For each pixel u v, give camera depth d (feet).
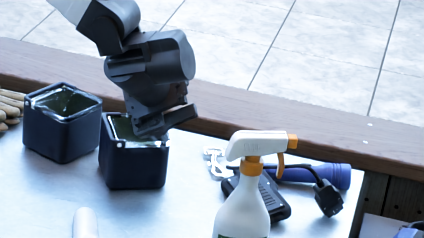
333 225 5.605
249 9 17.279
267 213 5.032
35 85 6.603
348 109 14.374
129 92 5.003
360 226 6.235
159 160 5.624
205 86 6.790
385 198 6.432
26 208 5.412
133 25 4.879
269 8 17.423
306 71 15.337
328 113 6.645
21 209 5.399
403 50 16.451
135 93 5.008
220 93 6.723
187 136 6.300
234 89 6.799
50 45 15.101
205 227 5.445
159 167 5.645
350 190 5.954
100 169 5.842
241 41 16.052
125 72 4.866
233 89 6.798
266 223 5.015
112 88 6.608
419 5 18.354
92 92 6.531
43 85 6.588
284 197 5.802
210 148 6.144
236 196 4.957
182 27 16.273
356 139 6.373
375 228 6.120
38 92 5.902
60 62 6.858
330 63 15.698
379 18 17.582
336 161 6.297
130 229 5.349
